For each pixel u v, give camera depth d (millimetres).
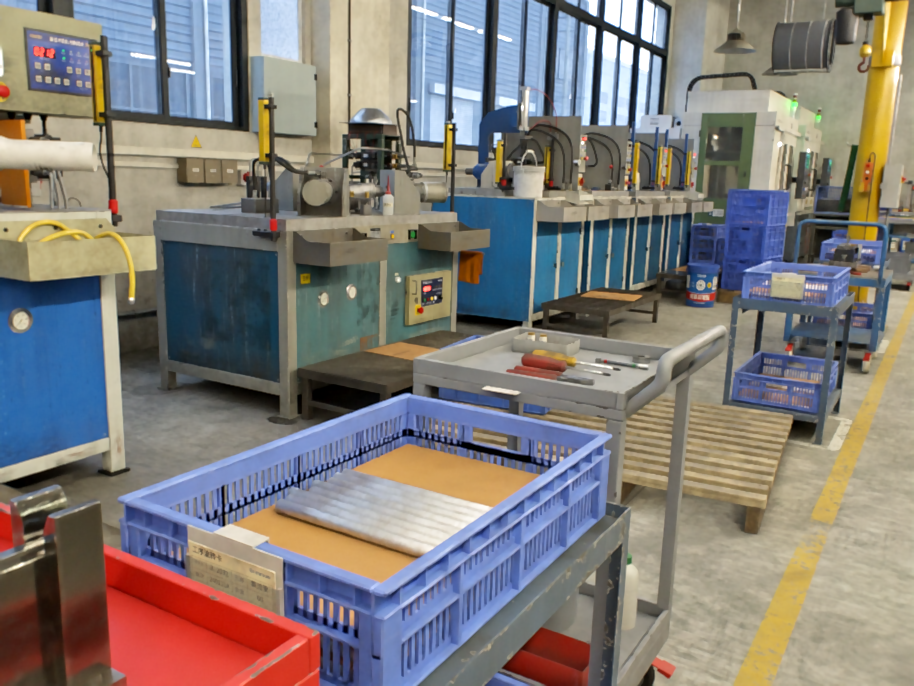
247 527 1098
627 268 7876
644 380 1448
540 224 6018
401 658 840
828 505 3006
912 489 3195
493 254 6115
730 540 2683
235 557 860
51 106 2881
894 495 3126
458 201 6200
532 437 1330
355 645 802
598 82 10893
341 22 6102
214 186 5511
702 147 10451
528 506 1048
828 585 2401
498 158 5983
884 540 2722
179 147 5223
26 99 2801
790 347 5364
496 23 8410
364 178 5116
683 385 1721
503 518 988
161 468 3155
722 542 2666
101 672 544
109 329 2972
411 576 805
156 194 5121
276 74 5686
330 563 1005
